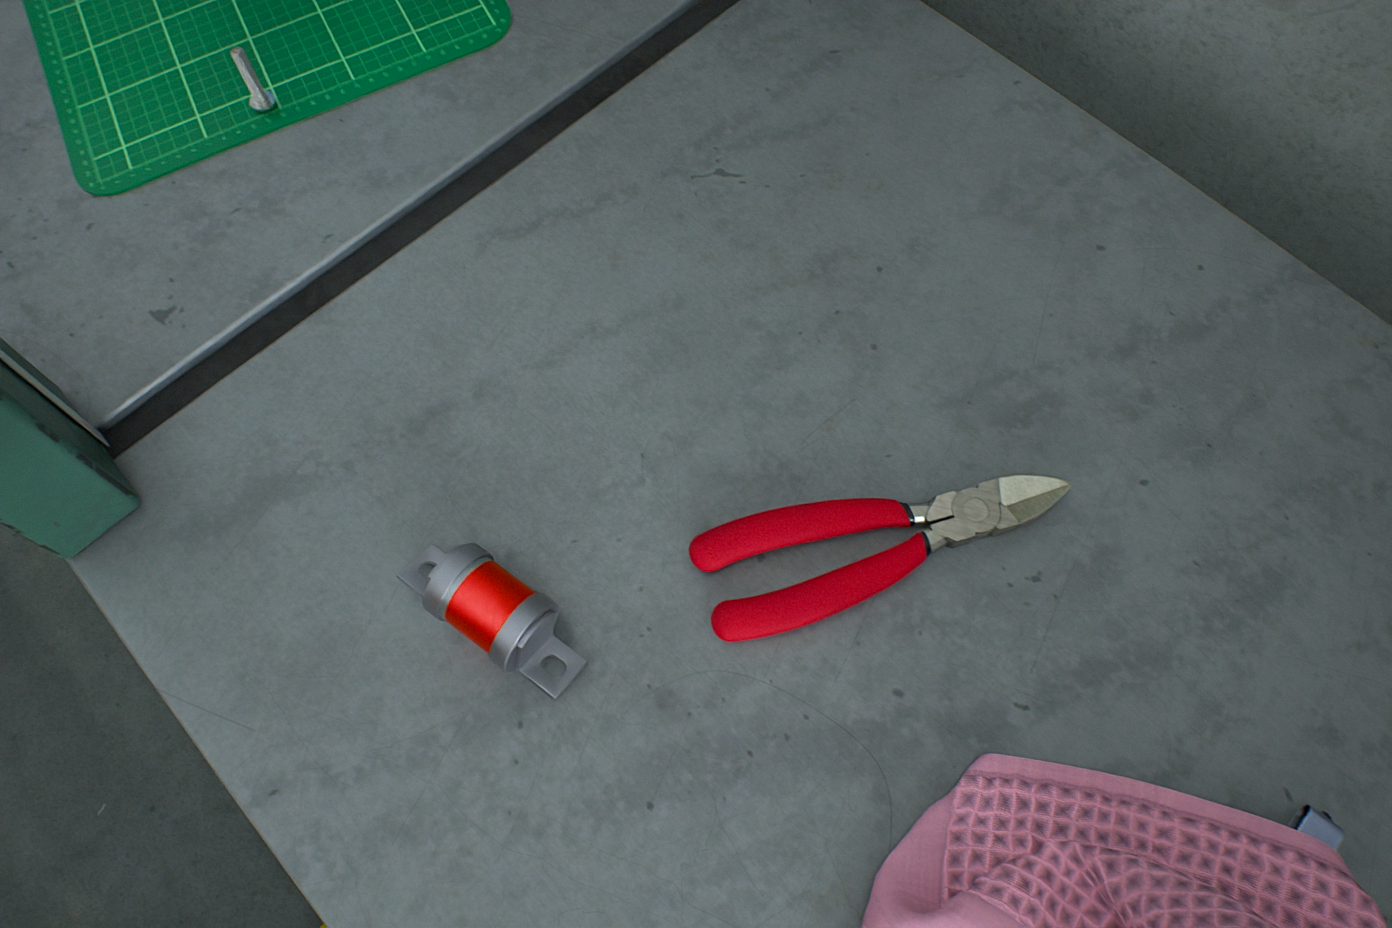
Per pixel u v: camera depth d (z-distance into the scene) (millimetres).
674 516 508
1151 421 524
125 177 607
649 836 446
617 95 627
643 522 508
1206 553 493
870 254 572
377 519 512
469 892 438
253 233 590
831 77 628
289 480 523
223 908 1009
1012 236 574
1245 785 447
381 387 544
